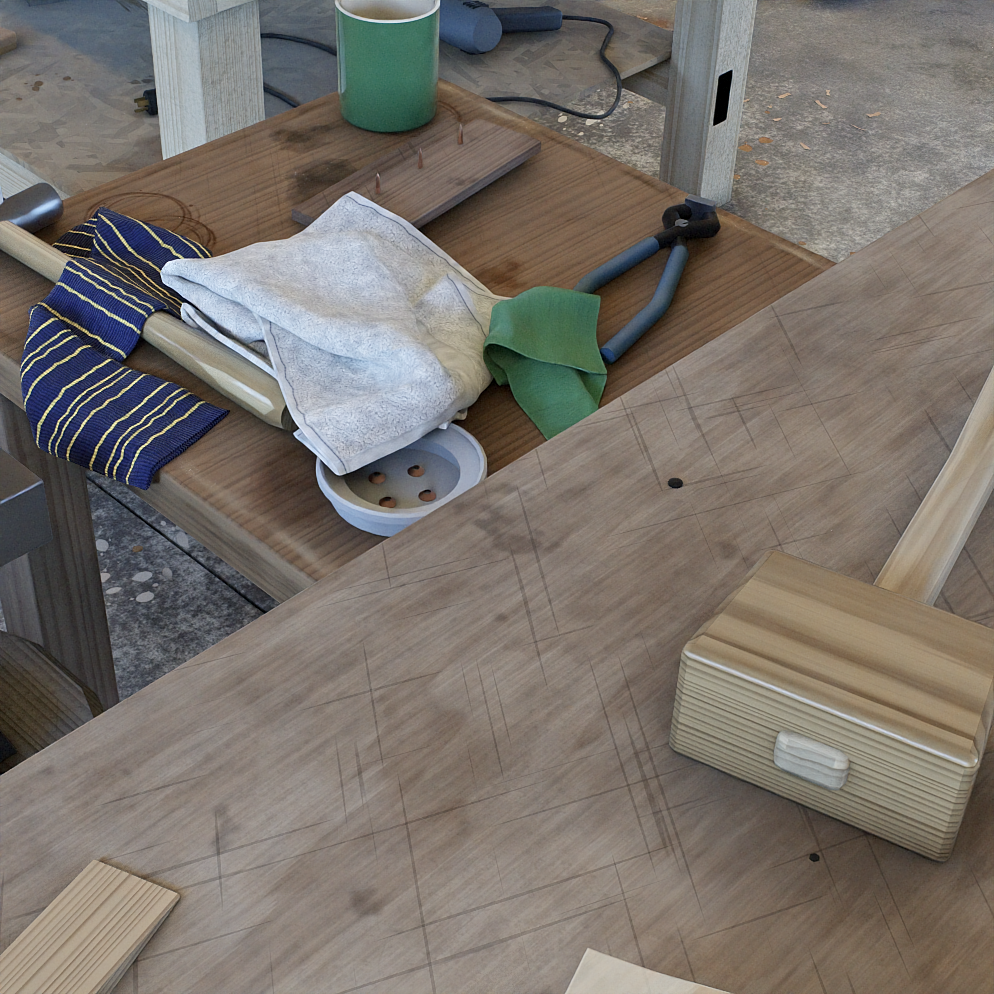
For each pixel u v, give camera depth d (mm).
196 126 1942
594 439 891
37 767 703
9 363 1104
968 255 1051
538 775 709
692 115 2708
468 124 1340
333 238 1130
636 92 2783
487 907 656
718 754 705
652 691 750
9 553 975
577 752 720
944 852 673
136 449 1029
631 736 728
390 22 1301
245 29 1908
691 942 647
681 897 663
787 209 2834
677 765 716
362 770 708
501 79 2582
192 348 1077
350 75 1340
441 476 1017
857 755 667
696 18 2617
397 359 1022
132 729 722
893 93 3189
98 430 1044
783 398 926
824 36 3379
